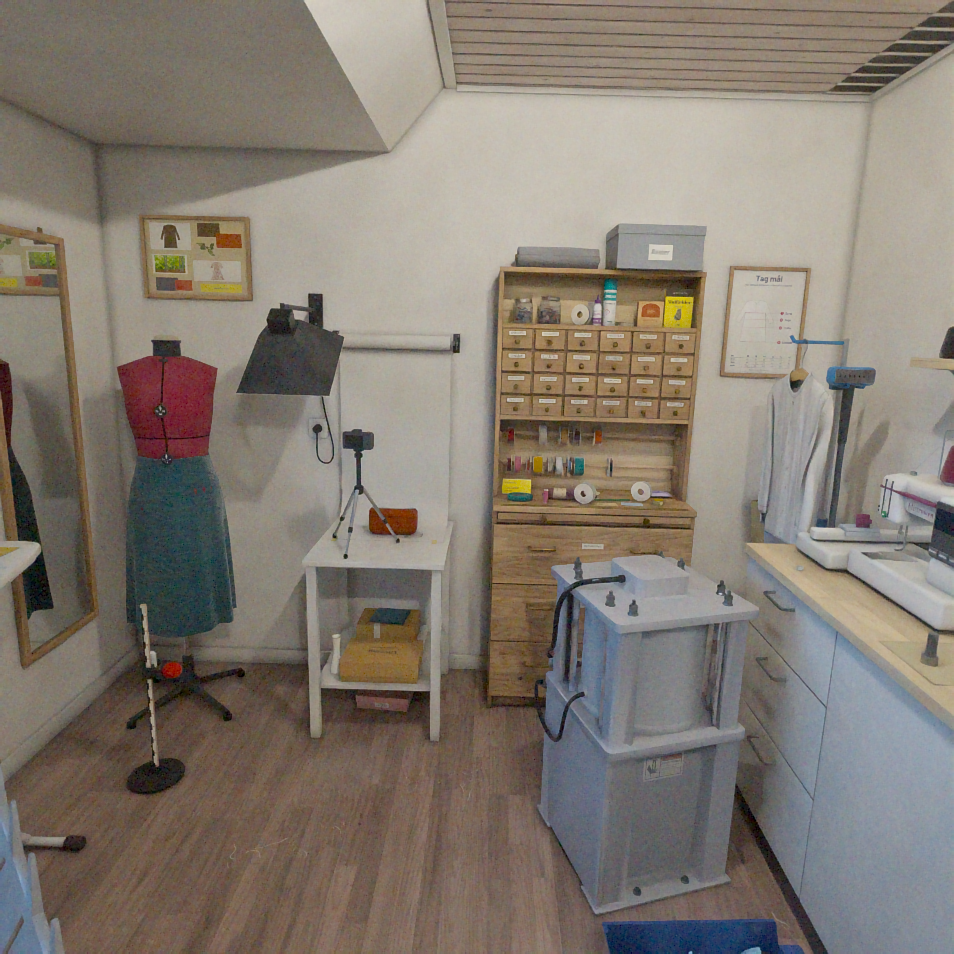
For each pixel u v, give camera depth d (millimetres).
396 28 1928
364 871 1941
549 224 2739
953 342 1918
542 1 1952
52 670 2525
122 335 2848
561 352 2648
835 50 2224
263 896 1846
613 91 2621
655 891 1888
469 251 2764
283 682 2967
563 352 2648
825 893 1629
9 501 2239
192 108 2216
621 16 2030
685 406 2685
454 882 1911
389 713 2748
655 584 1806
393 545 2617
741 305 2789
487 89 2624
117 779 2304
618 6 1976
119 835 2052
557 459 2827
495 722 2705
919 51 2214
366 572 3049
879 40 2152
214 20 1576
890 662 1377
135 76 1945
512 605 2695
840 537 1979
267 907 1811
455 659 3117
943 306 2179
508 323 2626
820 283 2775
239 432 2926
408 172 2705
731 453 2921
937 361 1887
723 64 2362
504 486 2816
